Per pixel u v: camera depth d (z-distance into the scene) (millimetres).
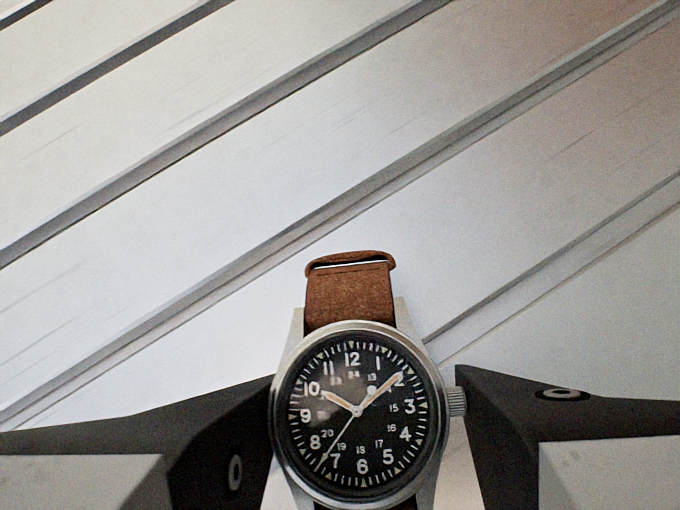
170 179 175
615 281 146
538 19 179
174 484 53
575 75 183
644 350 139
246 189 170
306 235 175
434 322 148
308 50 186
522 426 56
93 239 170
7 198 180
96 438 60
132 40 199
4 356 160
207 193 171
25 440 61
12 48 205
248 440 81
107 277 165
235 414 76
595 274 147
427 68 178
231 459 72
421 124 170
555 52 174
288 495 137
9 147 188
